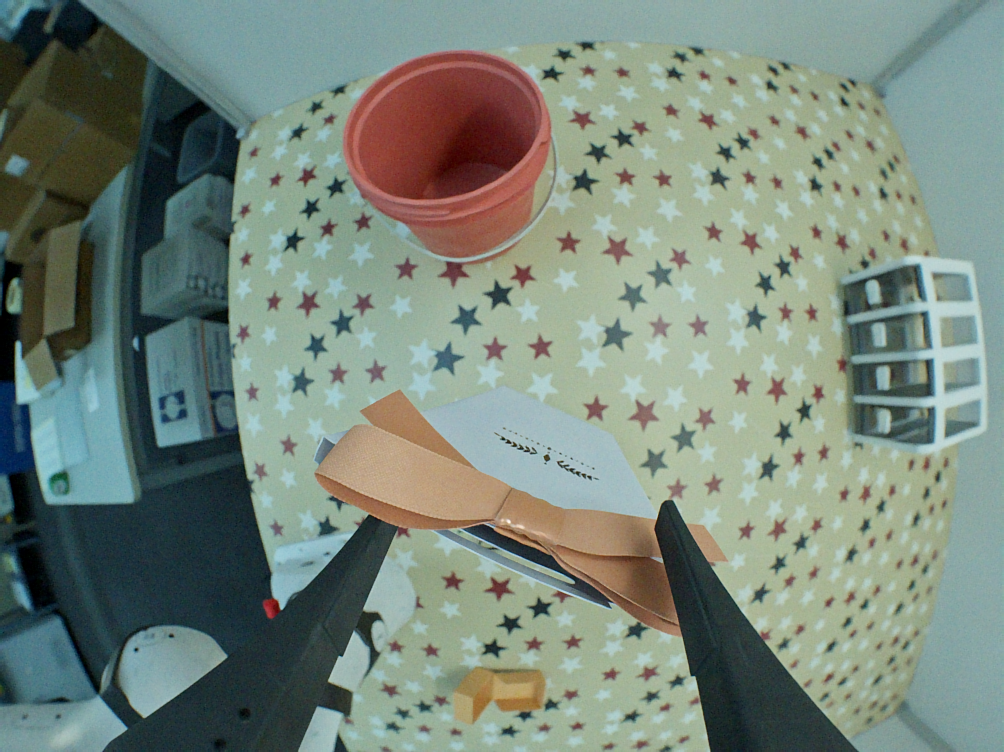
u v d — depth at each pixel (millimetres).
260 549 1394
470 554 463
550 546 114
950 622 314
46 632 1412
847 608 397
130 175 681
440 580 466
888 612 382
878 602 387
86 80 439
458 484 120
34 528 1710
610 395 447
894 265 286
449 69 284
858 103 390
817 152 408
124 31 205
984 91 185
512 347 458
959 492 356
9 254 537
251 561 1401
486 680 429
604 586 107
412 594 463
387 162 355
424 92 311
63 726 93
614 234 446
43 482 709
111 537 1534
